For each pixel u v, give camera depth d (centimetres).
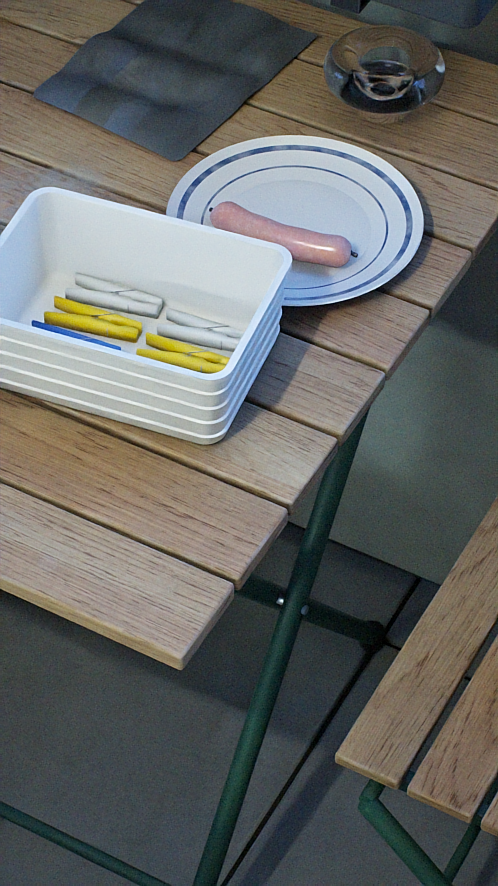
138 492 141.8
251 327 141.5
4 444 144.9
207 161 163.5
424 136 168.5
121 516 140.3
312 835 206.7
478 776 157.4
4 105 171.1
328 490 178.8
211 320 153.0
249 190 162.8
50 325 151.1
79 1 181.1
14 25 178.7
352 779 211.3
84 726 215.6
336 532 231.9
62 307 153.3
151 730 215.3
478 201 162.9
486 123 169.7
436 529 222.6
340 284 154.7
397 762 158.3
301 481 142.6
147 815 208.2
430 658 165.1
